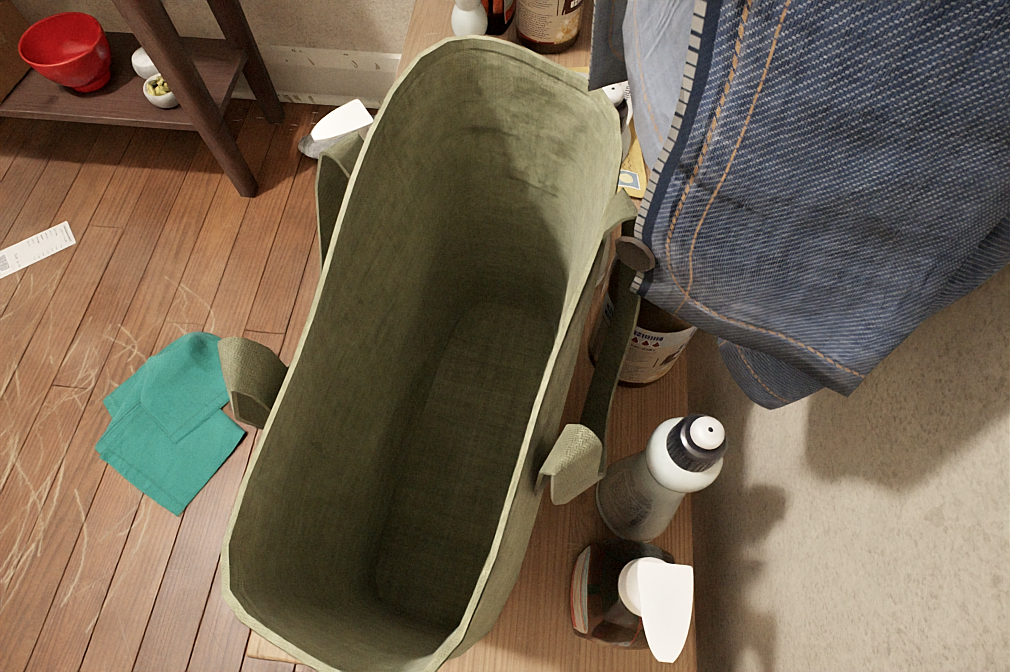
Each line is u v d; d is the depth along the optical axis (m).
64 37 1.129
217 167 1.313
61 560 0.955
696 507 0.660
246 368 0.266
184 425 1.043
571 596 0.477
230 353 0.264
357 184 0.323
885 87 0.123
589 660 0.481
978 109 0.121
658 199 0.185
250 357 0.269
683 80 0.154
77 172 1.311
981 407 0.263
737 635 0.512
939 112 0.124
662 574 0.310
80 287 1.180
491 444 0.554
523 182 0.451
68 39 1.134
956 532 0.271
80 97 1.132
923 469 0.297
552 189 0.444
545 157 0.419
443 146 0.409
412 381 0.523
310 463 0.350
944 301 0.192
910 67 0.118
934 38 0.113
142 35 0.916
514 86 0.378
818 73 0.128
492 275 0.576
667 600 0.305
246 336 1.129
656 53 0.169
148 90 1.101
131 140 1.351
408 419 0.533
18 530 0.977
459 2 0.702
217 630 0.909
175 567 0.949
